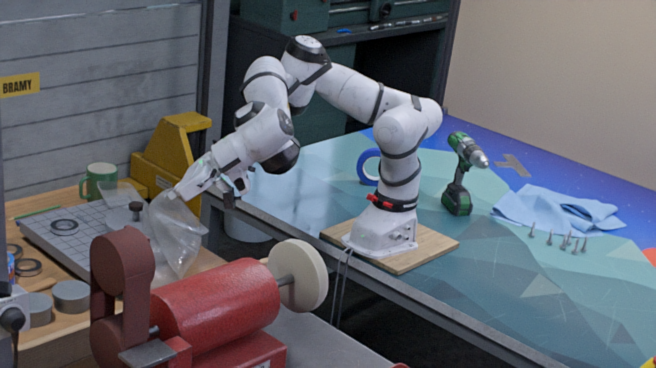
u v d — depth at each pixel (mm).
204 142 4324
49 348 1696
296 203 2770
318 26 4522
